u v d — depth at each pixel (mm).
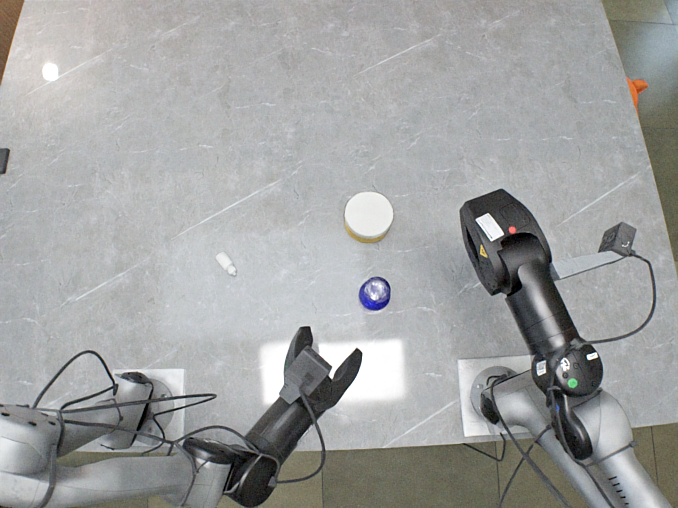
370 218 858
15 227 906
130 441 691
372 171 936
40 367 830
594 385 498
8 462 339
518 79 999
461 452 1496
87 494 369
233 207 916
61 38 1037
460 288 871
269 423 602
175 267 883
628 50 1939
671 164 1784
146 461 437
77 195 924
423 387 823
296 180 931
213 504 508
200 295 868
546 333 523
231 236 899
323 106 978
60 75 1007
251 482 546
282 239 898
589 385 499
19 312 858
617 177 935
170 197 922
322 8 1051
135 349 840
